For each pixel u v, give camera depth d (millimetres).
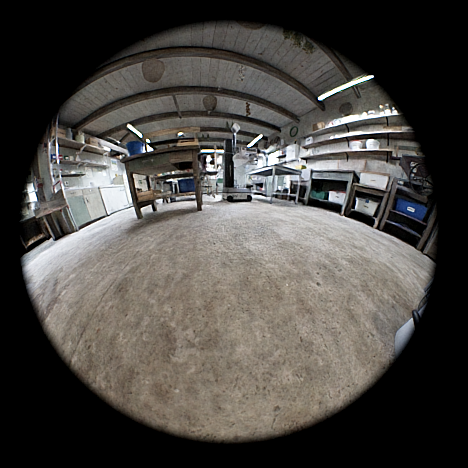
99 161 1109
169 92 734
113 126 913
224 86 876
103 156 1248
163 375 52
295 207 1392
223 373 72
